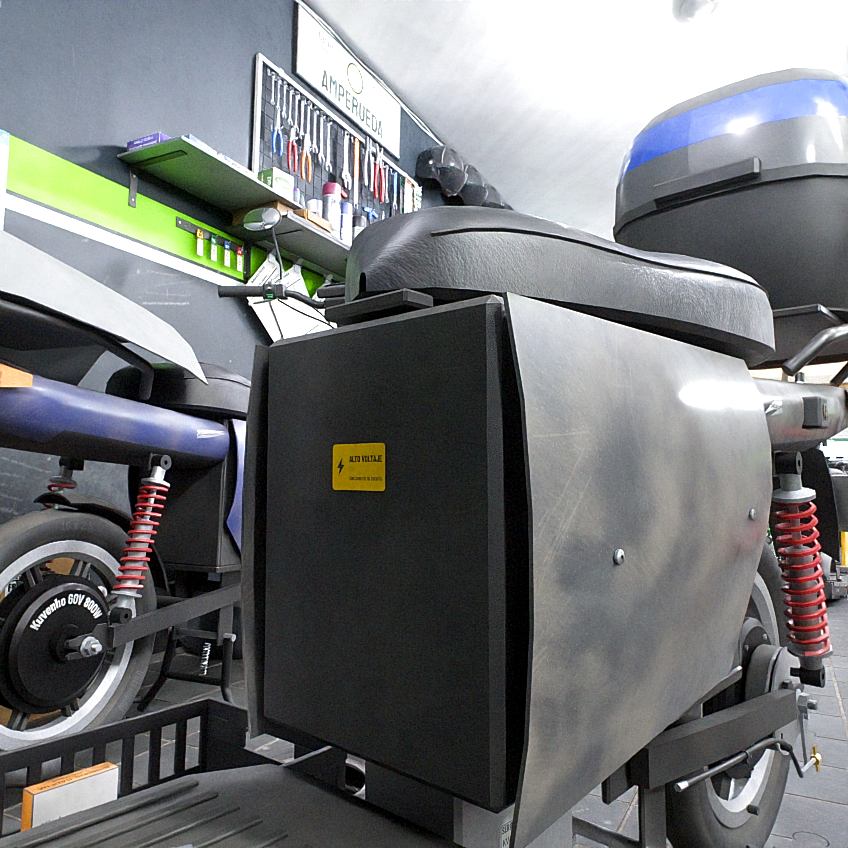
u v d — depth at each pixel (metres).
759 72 3.181
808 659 0.793
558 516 0.372
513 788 0.372
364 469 0.444
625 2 2.734
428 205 3.686
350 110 2.999
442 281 0.448
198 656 1.995
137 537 1.139
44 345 1.157
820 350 0.822
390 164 3.214
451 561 0.392
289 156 2.559
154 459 1.188
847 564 4.236
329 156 2.807
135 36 2.019
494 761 0.368
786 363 0.825
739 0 2.713
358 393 0.452
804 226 0.876
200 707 0.964
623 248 0.530
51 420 0.996
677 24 2.860
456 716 0.384
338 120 2.908
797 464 0.773
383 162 3.276
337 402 0.466
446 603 0.393
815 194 0.870
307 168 2.743
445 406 0.401
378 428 0.438
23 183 1.706
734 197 0.913
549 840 0.509
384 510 0.431
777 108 0.896
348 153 3.009
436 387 0.407
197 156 1.938
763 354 0.676
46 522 1.077
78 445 1.072
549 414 0.378
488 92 3.377
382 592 0.428
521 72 3.209
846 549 4.244
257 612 0.537
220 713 0.956
